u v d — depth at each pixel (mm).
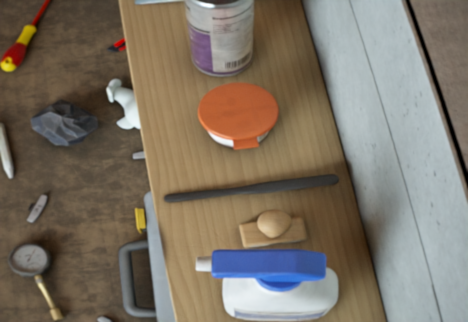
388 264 845
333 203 949
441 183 606
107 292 1333
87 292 1334
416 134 649
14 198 1393
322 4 918
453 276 618
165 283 1335
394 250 805
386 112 733
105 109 1450
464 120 576
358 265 922
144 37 1029
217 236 936
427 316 717
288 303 773
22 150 1424
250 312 815
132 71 1012
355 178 936
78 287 1337
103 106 1452
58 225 1375
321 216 943
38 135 1434
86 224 1375
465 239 572
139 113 992
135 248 1329
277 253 673
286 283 701
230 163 968
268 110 922
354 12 774
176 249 931
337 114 969
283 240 917
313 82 1004
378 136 780
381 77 724
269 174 962
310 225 940
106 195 1393
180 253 930
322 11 927
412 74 625
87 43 1498
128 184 1400
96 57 1487
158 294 1310
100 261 1352
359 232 936
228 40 909
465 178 1570
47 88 1466
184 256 928
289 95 998
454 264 610
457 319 626
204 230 939
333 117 987
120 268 1319
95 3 1528
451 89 585
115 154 1419
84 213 1382
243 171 964
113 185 1399
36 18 1505
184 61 1016
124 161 1414
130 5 1046
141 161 1414
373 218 878
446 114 1610
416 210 695
